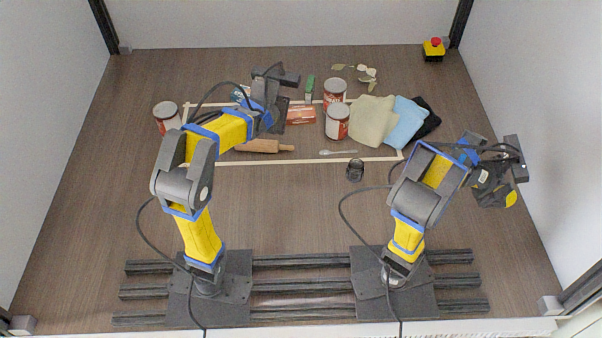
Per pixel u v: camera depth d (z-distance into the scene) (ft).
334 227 3.932
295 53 5.566
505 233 3.906
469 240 3.858
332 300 3.500
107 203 4.079
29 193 3.747
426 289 3.439
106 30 5.266
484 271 3.670
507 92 4.398
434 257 3.639
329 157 4.460
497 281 3.614
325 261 3.608
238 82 5.197
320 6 5.242
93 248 3.779
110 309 3.439
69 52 4.493
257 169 4.352
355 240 3.849
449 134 4.680
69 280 3.591
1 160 3.398
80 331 3.329
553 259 3.692
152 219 3.971
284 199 4.123
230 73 5.302
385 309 3.334
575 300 3.215
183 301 3.362
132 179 4.260
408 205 2.408
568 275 3.495
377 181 4.268
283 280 3.499
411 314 3.311
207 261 3.006
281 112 3.589
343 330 3.359
